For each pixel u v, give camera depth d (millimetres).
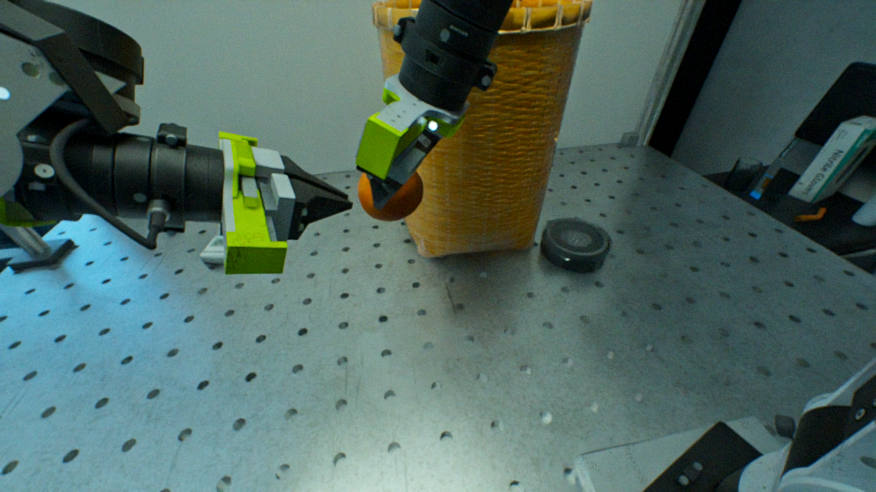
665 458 297
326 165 755
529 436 325
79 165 192
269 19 574
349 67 641
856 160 1023
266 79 629
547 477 299
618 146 840
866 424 149
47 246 557
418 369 383
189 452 322
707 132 1673
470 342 423
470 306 453
